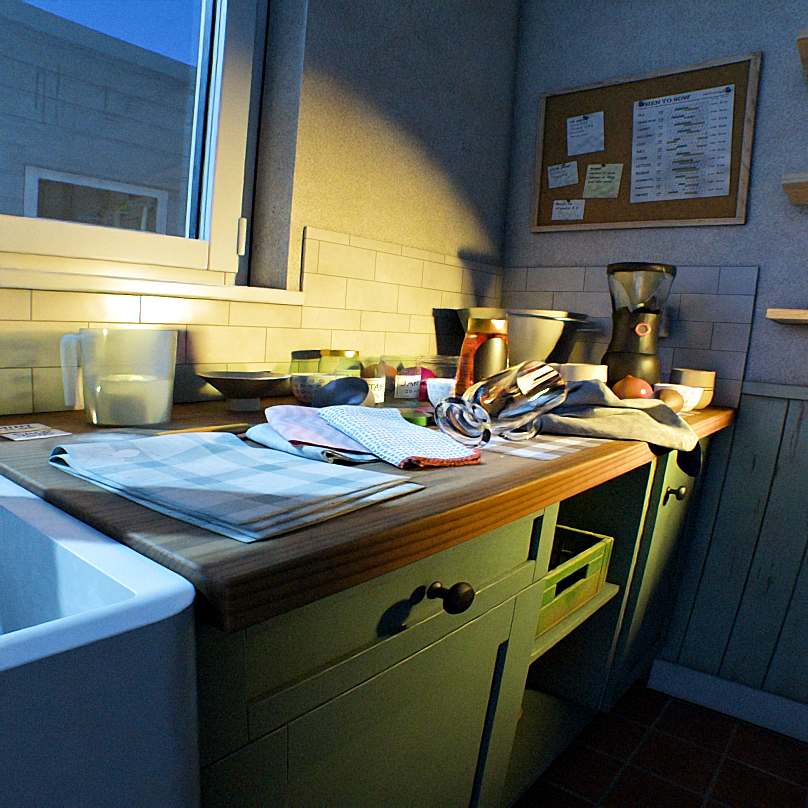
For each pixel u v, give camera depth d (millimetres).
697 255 1243
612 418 770
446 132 1276
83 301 771
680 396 974
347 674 430
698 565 1304
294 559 314
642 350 1127
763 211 1147
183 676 271
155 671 255
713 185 1191
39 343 738
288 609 315
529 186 1467
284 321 1037
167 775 270
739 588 1250
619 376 1141
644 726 1234
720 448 1254
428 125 1227
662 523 1055
